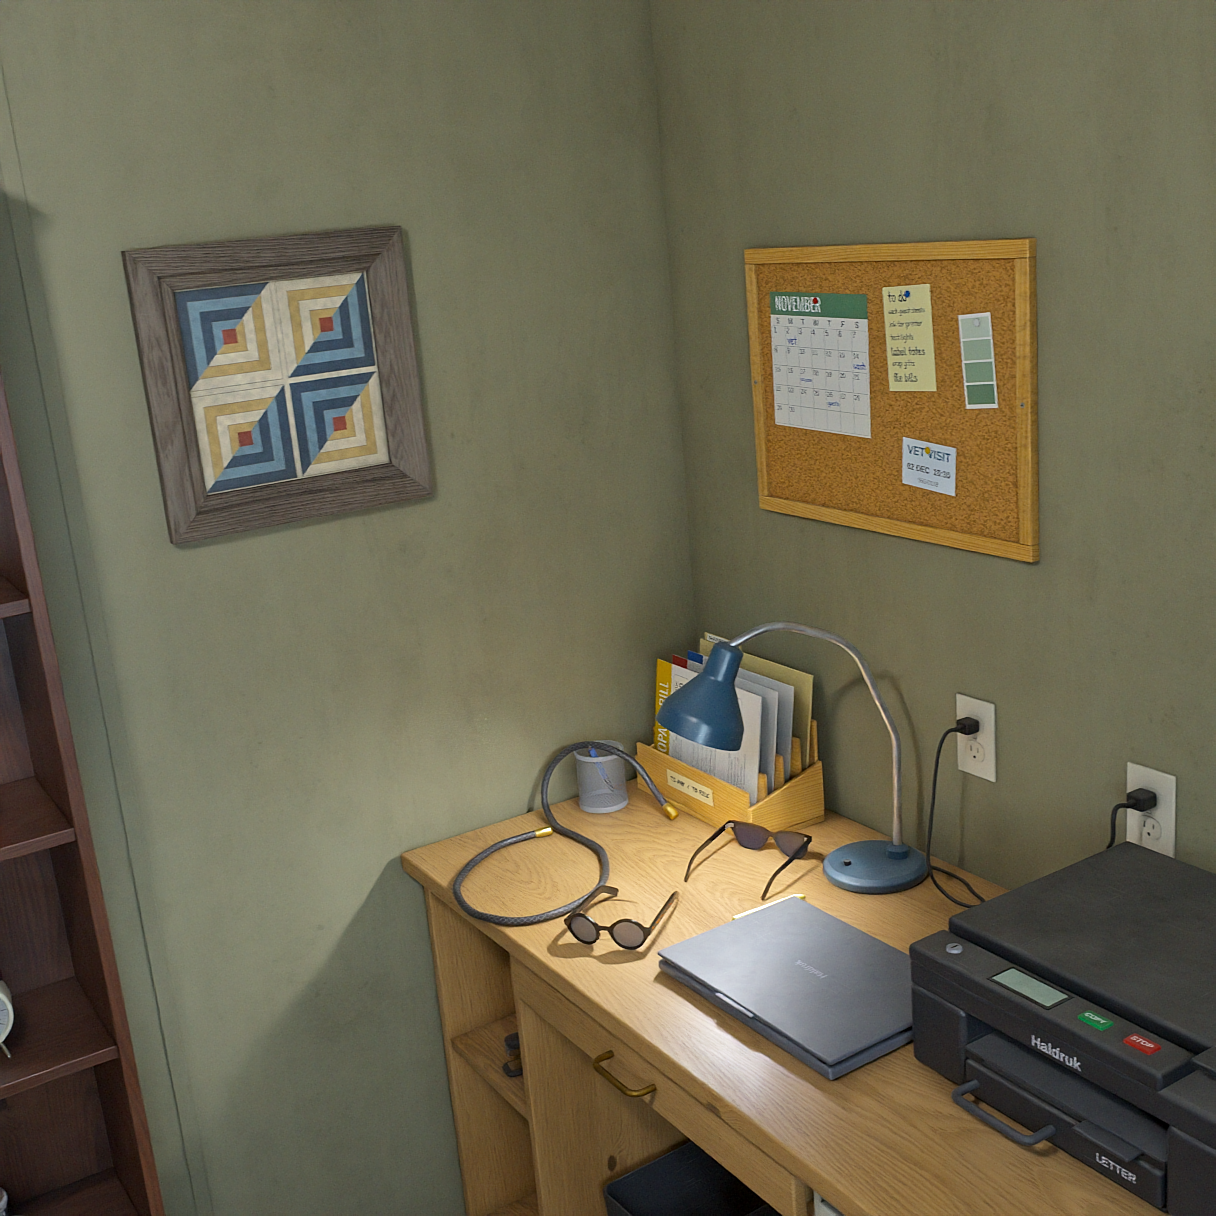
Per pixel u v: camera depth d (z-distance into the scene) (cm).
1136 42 160.8
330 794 228.4
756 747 225.3
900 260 196.2
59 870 201.8
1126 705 181.6
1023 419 183.7
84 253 195.2
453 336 225.4
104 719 207.5
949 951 160.1
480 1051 238.6
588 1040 193.3
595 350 239.1
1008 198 180.4
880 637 218.3
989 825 207.0
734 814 227.7
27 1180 212.7
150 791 213.2
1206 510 165.9
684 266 240.0
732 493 242.1
